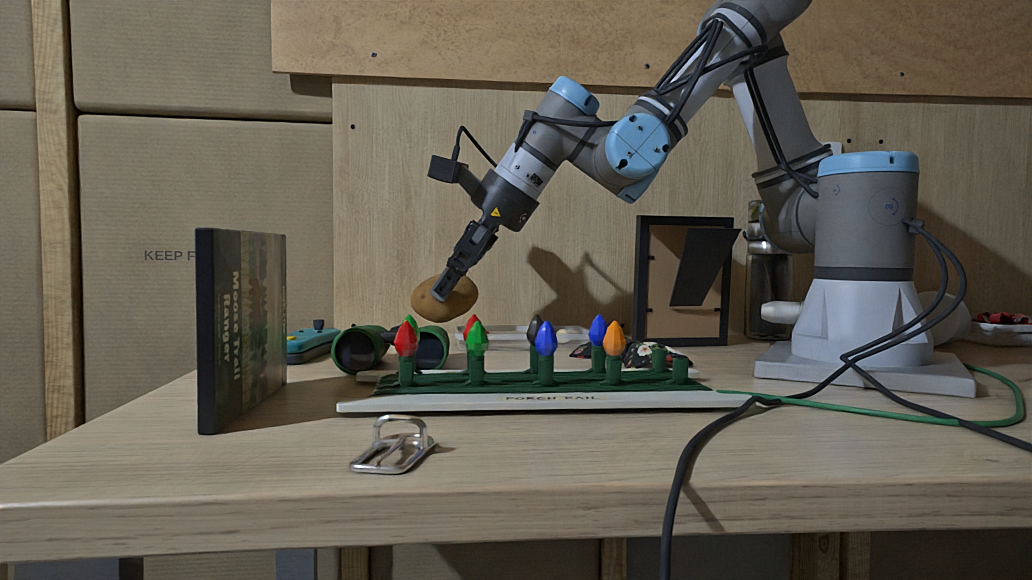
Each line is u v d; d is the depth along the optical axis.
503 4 0.986
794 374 0.656
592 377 0.588
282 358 0.597
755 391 0.607
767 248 0.954
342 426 0.470
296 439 0.437
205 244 0.438
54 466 0.382
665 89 0.684
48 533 0.330
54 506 0.330
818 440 0.450
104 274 0.984
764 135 0.796
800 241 0.777
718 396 0.533
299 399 0.553
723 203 1.052
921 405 0.562
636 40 1.010
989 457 0.420
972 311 1.107
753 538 1.199
